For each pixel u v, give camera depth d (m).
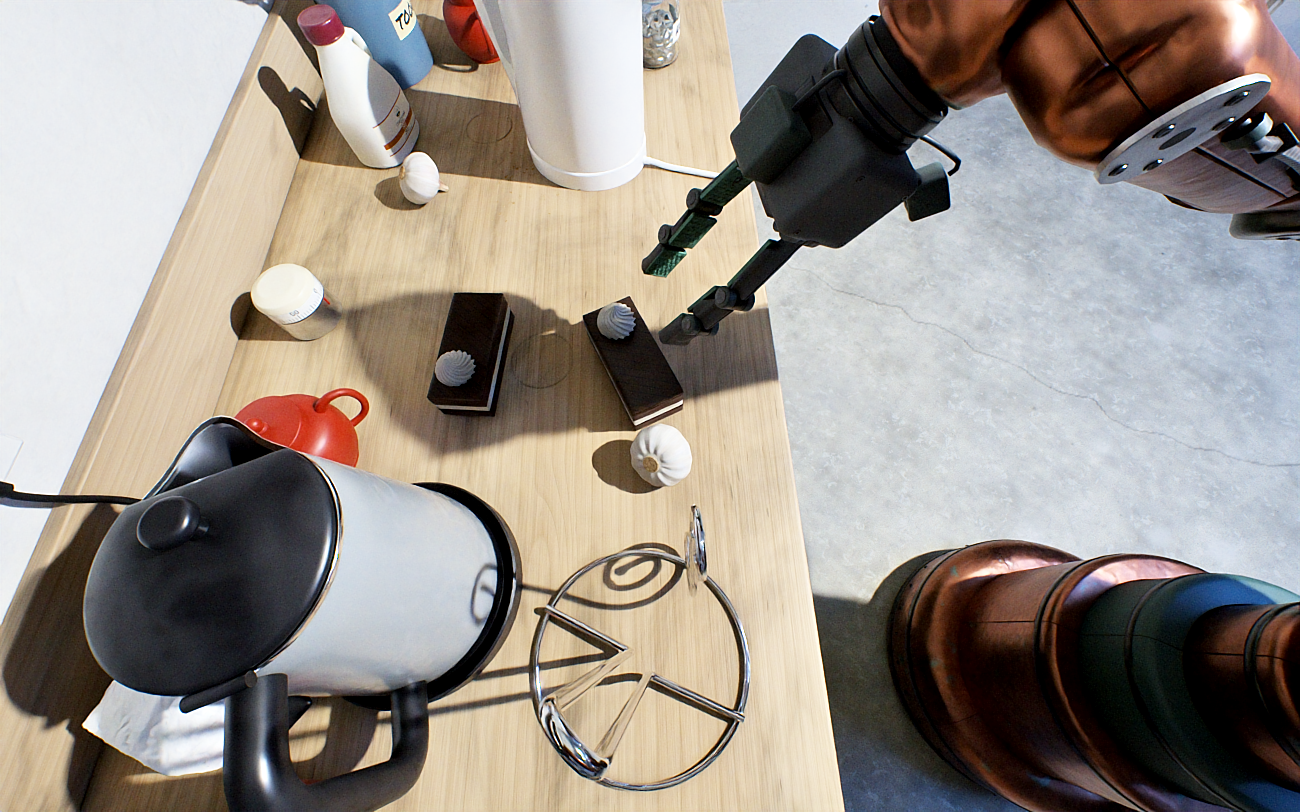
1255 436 1.337
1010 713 0.863
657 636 0.412
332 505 0.247
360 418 0.475
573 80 0.485
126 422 0.434
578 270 0.564
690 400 0.493
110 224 0.445
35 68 0.396
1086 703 0.736
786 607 0.414
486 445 0.487
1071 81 0.182
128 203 0.462
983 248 1.626
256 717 0.222
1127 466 1.327
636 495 0.459
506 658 0.412
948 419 1.408
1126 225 1.627
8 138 0.378
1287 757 0.547
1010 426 1.389
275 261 0.597
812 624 0.408
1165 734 0.632
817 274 1.626
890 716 1.141
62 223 0.409
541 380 0.512
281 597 0.226
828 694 1.165
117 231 0.451
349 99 0.570
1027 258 1.601
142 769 0.397
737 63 1.572
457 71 0.716
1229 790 0.596
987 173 1.748
